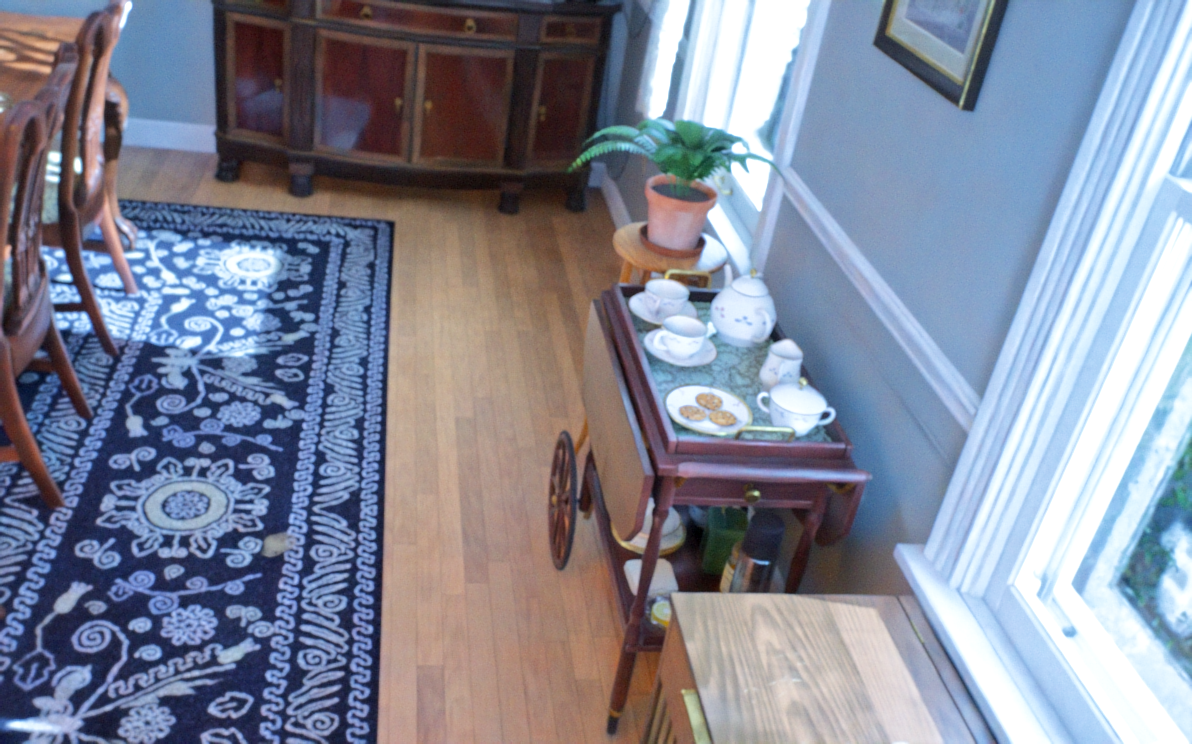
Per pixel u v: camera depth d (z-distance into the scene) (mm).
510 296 3890
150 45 4393
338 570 2534
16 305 2413
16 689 2112
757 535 2045
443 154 4324
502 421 3186
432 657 2351
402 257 4032
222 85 4195
